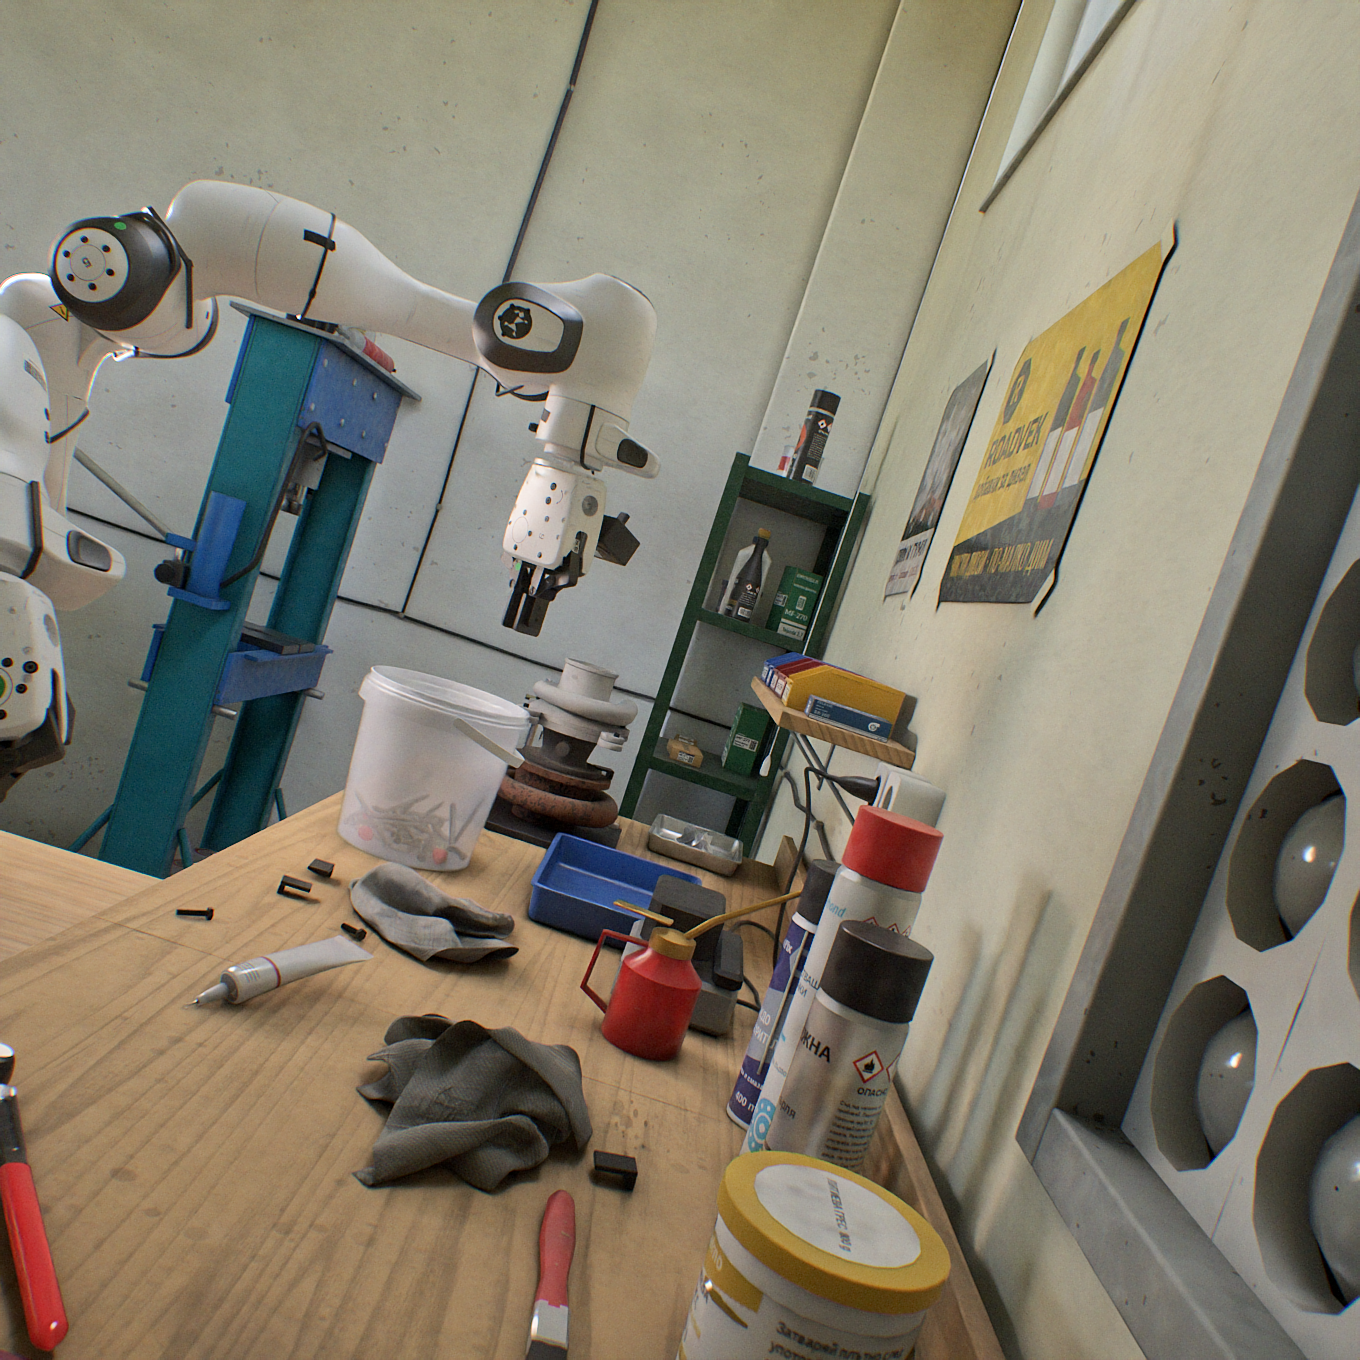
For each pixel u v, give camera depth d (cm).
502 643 335.6
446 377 330.2
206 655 265.0
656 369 329.0
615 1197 80.5
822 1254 59.2
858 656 218.3
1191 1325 50.0
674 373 328.9
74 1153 66.0
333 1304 60.7
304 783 339.8
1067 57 243.9
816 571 317.7
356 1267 64.2
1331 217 75.3
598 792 187.8
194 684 265.5
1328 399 67.1
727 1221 61.8
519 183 325.8
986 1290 74.2
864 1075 76.6
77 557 77.4
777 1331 59.0
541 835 173.4
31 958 87.1
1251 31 104.7
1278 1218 55.4
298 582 329.6
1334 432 67.2
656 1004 105.6
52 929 123.5
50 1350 51.8
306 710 338.2
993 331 187.7
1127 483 98.1
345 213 327.4
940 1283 60.4
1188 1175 61.7
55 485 124.0
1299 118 86.4
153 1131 70.6
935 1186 89.1
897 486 241.8
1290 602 68.0
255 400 260.4
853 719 144.6
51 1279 53.7
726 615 276.9
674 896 120.7
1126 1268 56.5
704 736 323.5
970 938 100.0
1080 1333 61.2
